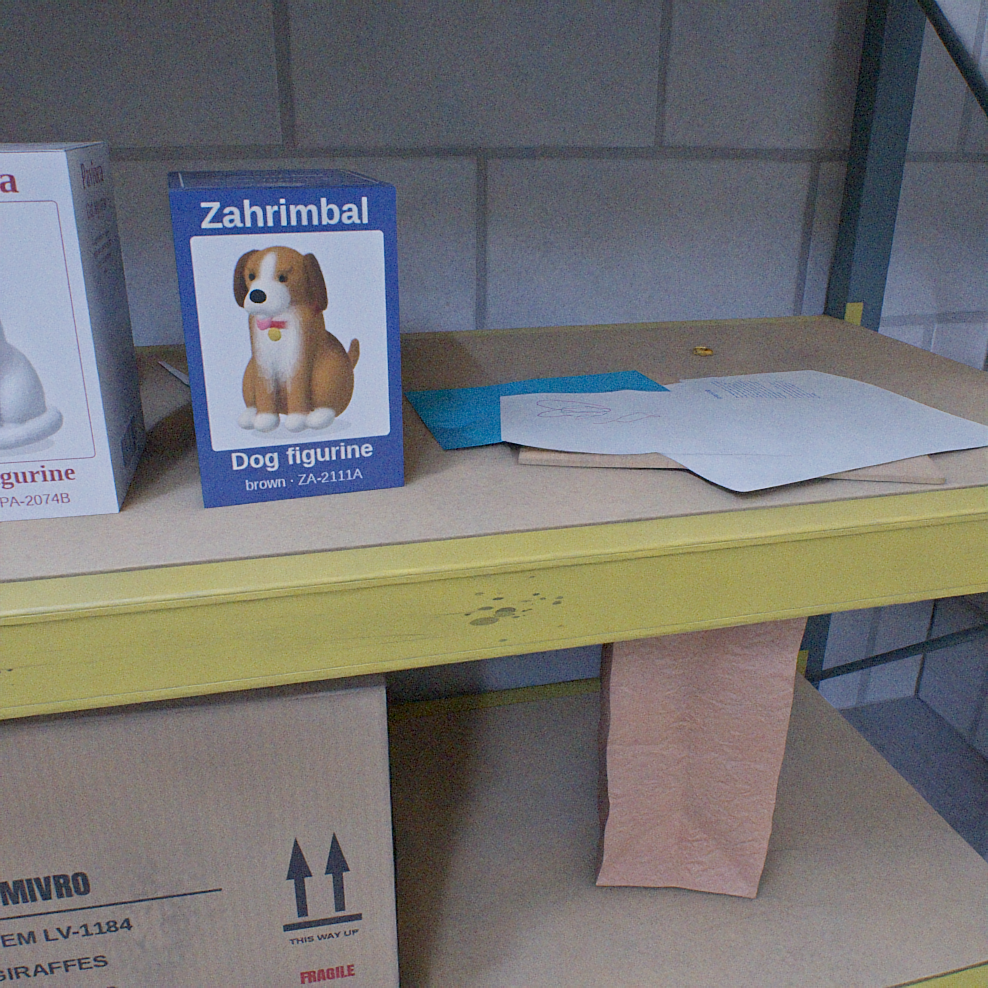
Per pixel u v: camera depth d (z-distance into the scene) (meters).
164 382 0.809
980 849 1.151
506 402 0.751
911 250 1.157
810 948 0.831
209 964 0.636
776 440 0.659
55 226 0.482
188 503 0.562
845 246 1.075
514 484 0.596
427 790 1.025
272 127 0.926
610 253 1.061
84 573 0.479
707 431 0.676
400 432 0.576
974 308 1.213
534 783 1.038
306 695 0.572
